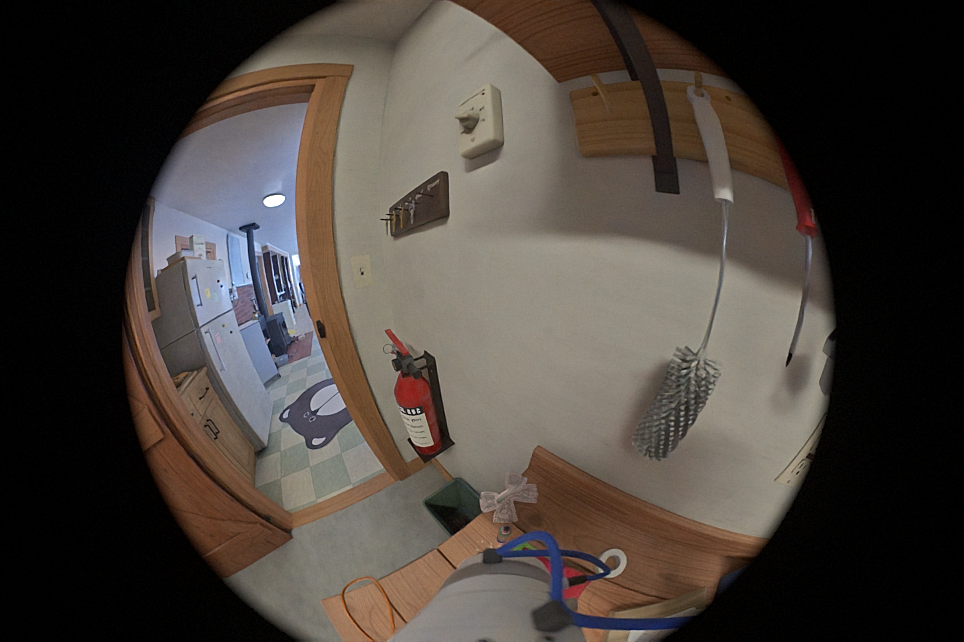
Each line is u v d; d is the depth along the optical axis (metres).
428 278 0.424
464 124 0.171
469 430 0.508
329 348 0.572
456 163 0.256
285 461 0.832
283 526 0.368
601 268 0.168
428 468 1.065
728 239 0.061
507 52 0.091
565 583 0.051
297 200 0.351
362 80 0.243
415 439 0.546
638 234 0.128
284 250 4.473
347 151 0.387
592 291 0.183
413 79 0.228
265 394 1.191
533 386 0.286
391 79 0.287
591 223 0.159
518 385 0.310
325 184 0.385
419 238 0.407
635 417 0.172
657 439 0.115
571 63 0.057
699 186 0.064
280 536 0.293
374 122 0.388
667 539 0.098
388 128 0.385
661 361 0.141
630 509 0.162
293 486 0.682
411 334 0.607
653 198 0.104
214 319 0.574
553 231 0.193
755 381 0.054
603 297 0.176
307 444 1.045
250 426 0.734
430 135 0.272
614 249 0.151
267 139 0.378
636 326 0.156
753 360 0.057
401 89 0.275
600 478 0.223
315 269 0.463
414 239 0.425
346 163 0.407
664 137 0.055
